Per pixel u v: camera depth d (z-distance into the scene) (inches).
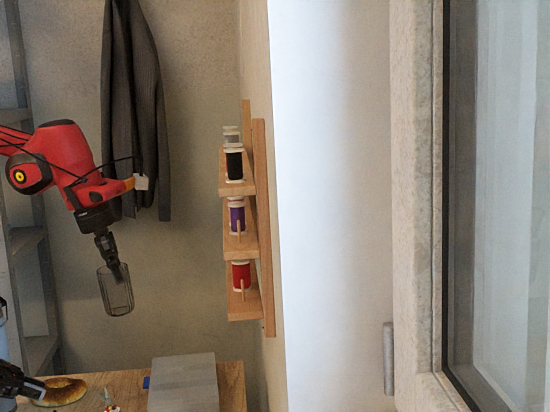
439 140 22.29
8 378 41.92
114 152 78.25
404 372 25.50
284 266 27.89
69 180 50.80
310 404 29.36
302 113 26.57
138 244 85.71
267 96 28.93
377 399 29.54
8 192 83.07
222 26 80.63
